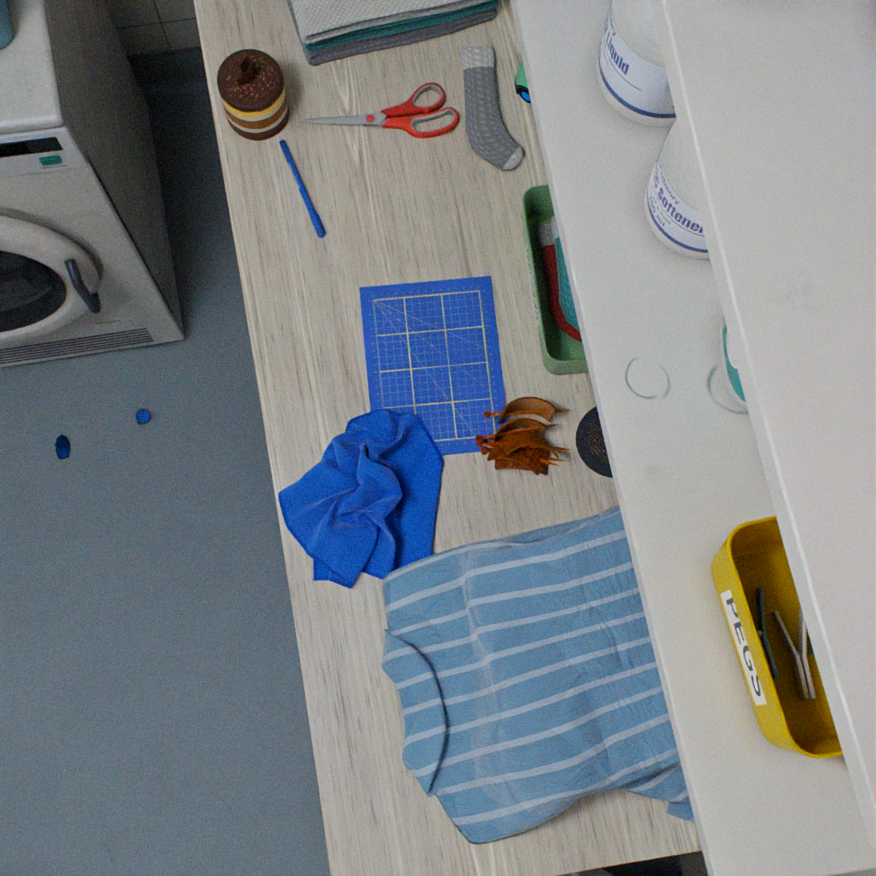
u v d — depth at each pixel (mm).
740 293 593
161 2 2333
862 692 546
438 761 1334
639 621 1292
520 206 1526
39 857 2197
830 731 872
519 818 1302
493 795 1316
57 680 2273
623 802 1346
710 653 888
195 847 2198
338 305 1494
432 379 1467
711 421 933
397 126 1545
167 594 2312
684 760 873
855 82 620
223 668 2276
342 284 1501
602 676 1287
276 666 2277
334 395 1465
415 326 1484
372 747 1361
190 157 2540
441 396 1461
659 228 950
